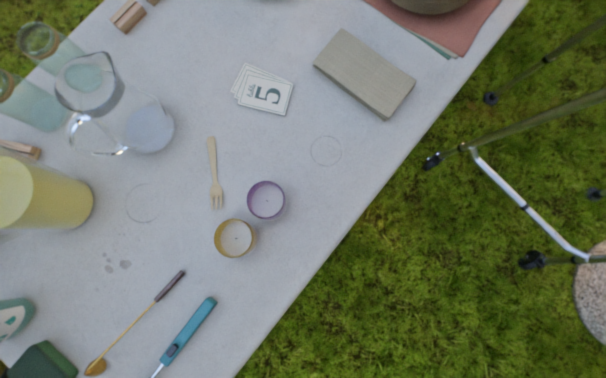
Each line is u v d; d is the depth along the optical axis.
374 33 0.681
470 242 1.346
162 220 0.618
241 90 0.655
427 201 1.363
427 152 1.398
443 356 1.265
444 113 1.420
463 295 1.298
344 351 1.278
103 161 0.636
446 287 1.303
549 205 1.372
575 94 1.439
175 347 0.552
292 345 1.281
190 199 0.625
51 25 1.497
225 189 0.628
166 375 0.575
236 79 0.662
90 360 0.579
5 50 1.467
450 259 1.335
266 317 0.591
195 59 0.670
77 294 0.596
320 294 1.296
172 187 0.628
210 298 0.582
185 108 0.653
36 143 0.641
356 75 0.638
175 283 0.590
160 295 0.581
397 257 1.318
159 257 0.607
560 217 1.351
